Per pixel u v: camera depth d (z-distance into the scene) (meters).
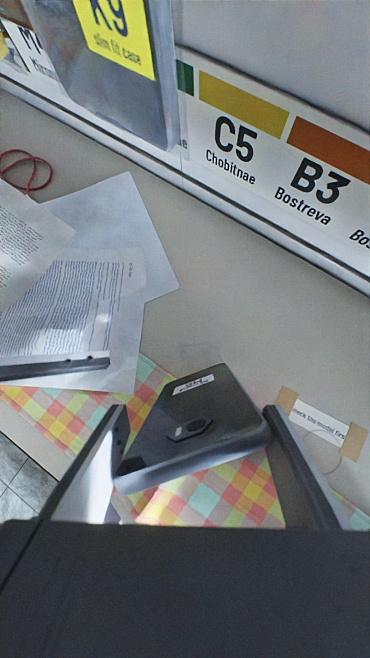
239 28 0.159
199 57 0.184
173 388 0.213
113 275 0.329
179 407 0.152
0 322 0.309
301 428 0.284
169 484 0.271
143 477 0.091
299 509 0.069
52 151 0.374
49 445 0.294
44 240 0.339
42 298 0.323
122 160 0.364
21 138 0.381
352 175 0.192
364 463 0.274
